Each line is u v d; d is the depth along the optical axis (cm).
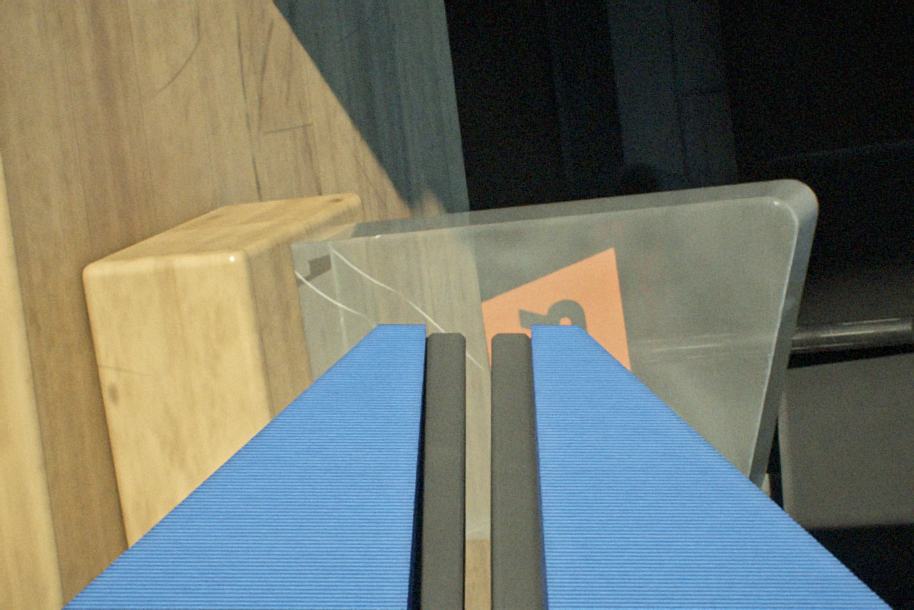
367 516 10.8
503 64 409.0
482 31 400.8
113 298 74.8
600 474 11.3
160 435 75.3
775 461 335.4
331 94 94.1
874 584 419.5
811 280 299.2
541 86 426.3
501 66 408.0
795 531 10.7
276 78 89.6
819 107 412.1
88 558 74.3
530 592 10.9
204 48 84.4
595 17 429.7
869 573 419.5
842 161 298.5
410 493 11.1
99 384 75.8
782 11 412.0
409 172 100.9
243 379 74.1
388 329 13.4
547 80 429.6
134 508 76.0
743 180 417.5
